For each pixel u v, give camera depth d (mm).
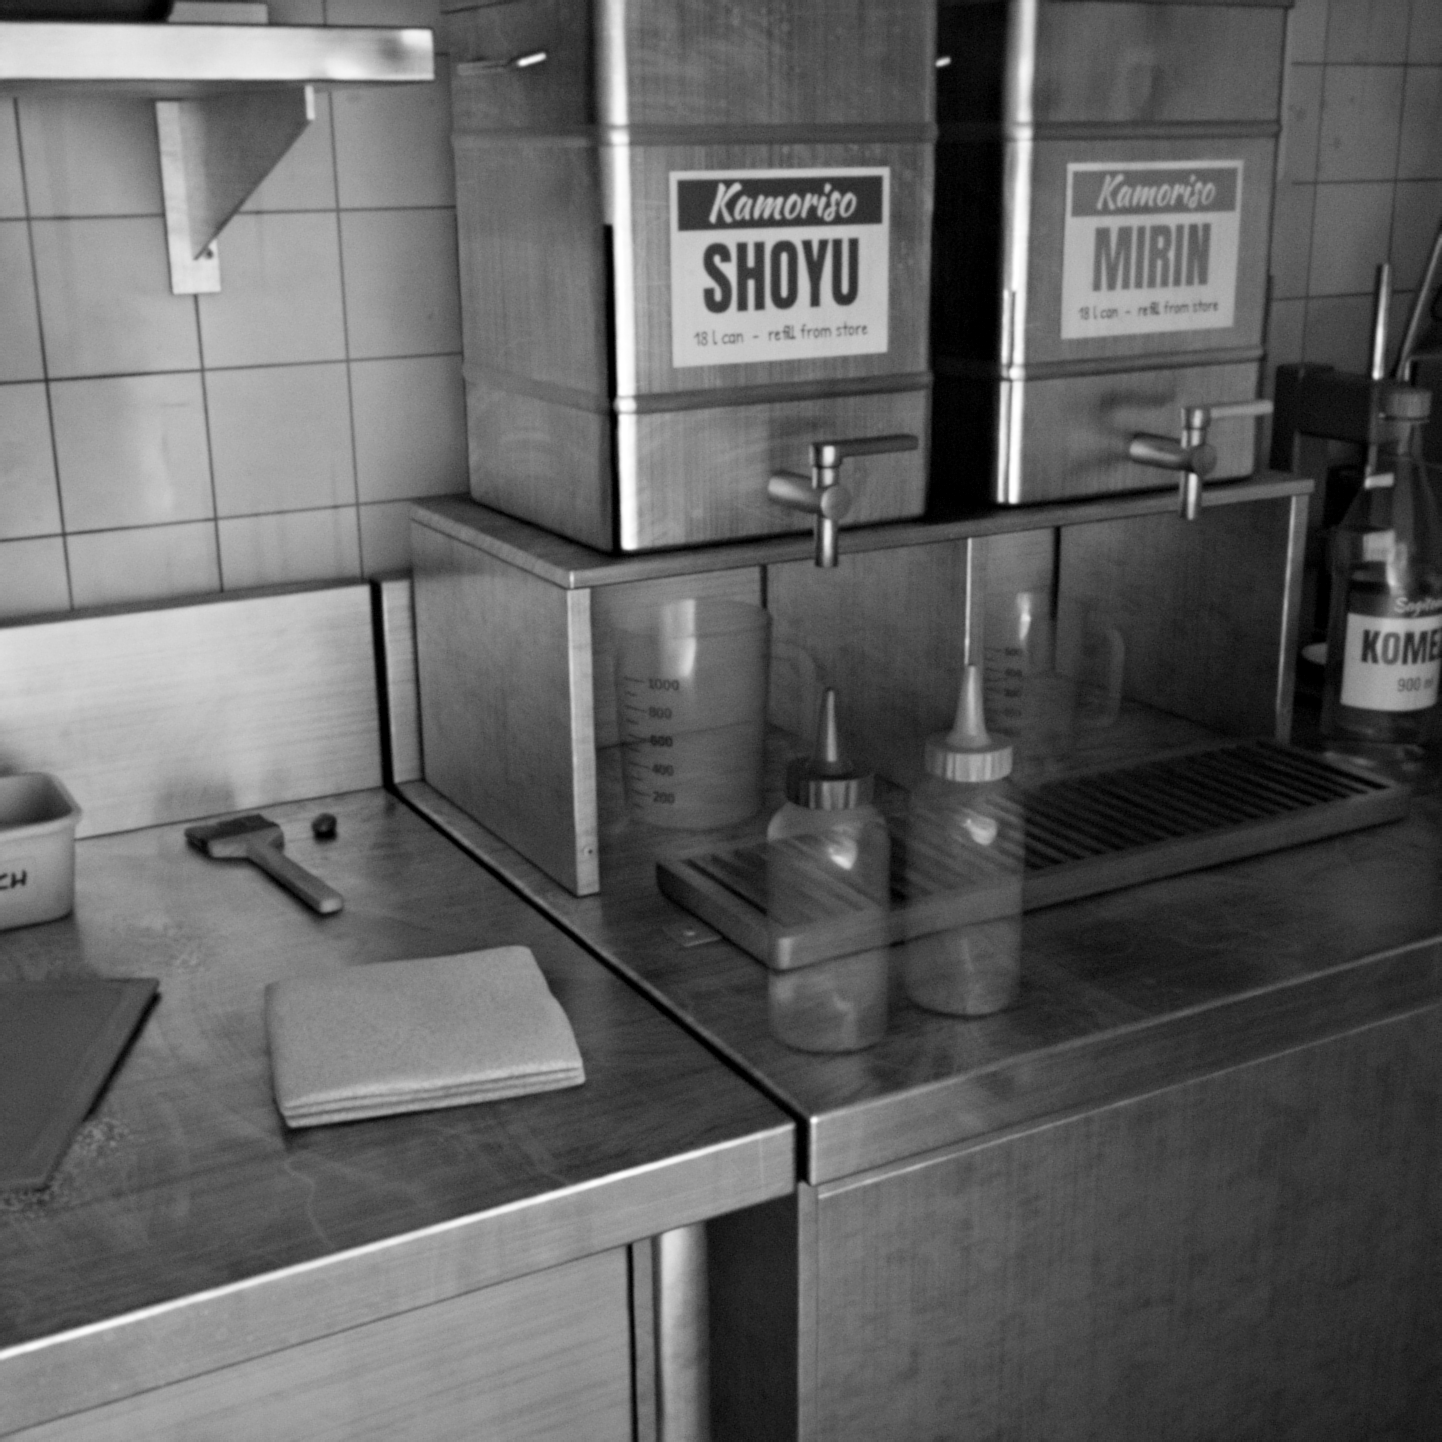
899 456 1217
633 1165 865
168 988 1053
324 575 1350
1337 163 1713
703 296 1121
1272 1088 1087
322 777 1355
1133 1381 1092
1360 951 1081
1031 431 1263
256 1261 793
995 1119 965
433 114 1306
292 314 1293
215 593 1310
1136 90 1235
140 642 1268
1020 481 1269
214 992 1047
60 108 1191
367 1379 836
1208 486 1350
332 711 1346
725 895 1114
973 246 1251
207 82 948
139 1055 975
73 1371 754
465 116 1227
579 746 1145
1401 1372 1217
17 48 899
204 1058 971
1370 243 1756
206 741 1307
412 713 1376
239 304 1274
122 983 1043
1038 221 1224
